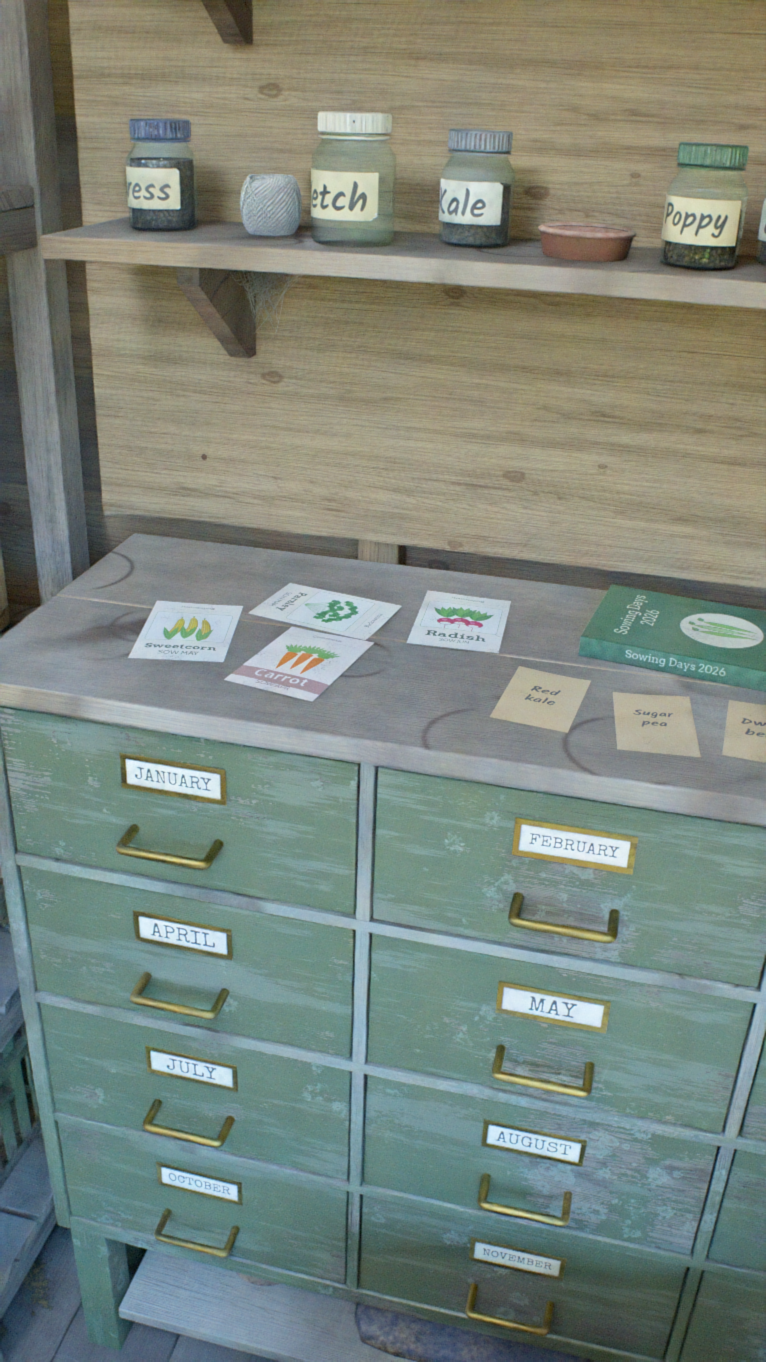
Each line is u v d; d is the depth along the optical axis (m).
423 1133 1.125
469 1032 1.053
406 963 1.035
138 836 1.048
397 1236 1.202
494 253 0.982
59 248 1.016
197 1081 1.170
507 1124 1.091
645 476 1.156
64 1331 1.471
